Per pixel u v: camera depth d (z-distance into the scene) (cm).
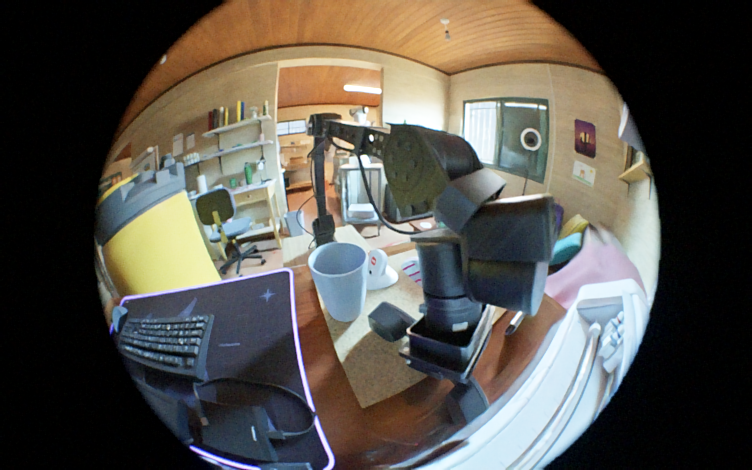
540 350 15.5
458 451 5.7
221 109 102.2
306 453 6.6
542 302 24.4
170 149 85.1
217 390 9.6
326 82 246.2
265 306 25.8
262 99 129.5
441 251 11.9
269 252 176.6
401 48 132.9
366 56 141.9
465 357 10.2
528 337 18.6
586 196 80.2
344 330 23.4
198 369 9.8
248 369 14.7
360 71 210.9
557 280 41.4
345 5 45.2
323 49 117.6
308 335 22.4
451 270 11.8
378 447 8.6
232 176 157.3
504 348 18.4
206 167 132.5
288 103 330.5
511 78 105.6
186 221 61.1
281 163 396.1
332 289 19.7
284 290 30.0
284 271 35.1
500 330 21.5
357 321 25.0
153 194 30.2
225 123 113.4
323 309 26.8
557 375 7.7
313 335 22.5
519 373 13.7
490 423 8.1
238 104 109.9
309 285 32.4
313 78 217.0
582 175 78.7
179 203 54.3
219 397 8.8
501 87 127.2
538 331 18.9
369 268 33.6
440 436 9.2
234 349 16.7
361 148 20.5
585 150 64.0
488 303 9.1
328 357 19.5
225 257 155.7
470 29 60.7
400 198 13.5
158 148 68.1
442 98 214.2
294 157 389.6
